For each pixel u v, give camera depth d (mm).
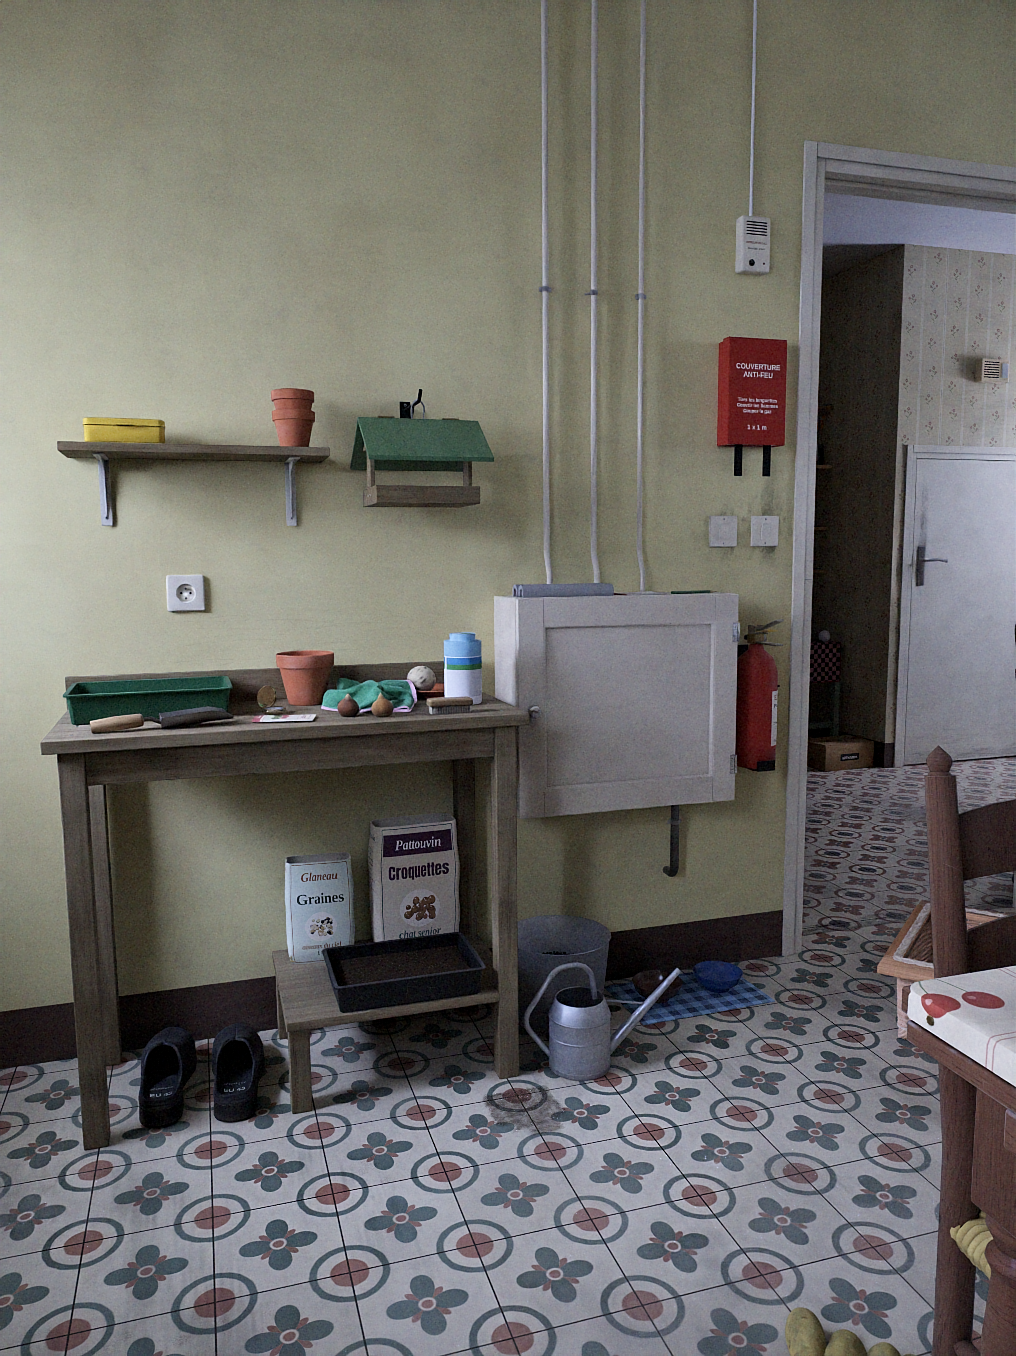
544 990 2102
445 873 2256
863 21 2459
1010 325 4958
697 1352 1370
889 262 4834
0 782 2081
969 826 996
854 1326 1414
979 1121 794
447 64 2177
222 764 1851
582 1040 2065
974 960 991
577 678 2251
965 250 4829
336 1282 1509
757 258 2414
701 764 2373
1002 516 5084
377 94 2141
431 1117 1949
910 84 2519
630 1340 1392
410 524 2273
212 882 2237
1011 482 5075
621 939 2564
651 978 2505
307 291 2147
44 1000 2159
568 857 2492
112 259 2027
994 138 2610
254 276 2111
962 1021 736
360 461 2178
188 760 1832
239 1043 2178
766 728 2468
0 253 1967
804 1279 1506
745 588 2550
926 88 2533
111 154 2004
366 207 2162
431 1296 1478
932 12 2513
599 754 2290
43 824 2116
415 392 2241
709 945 2645
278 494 2179
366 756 1931
